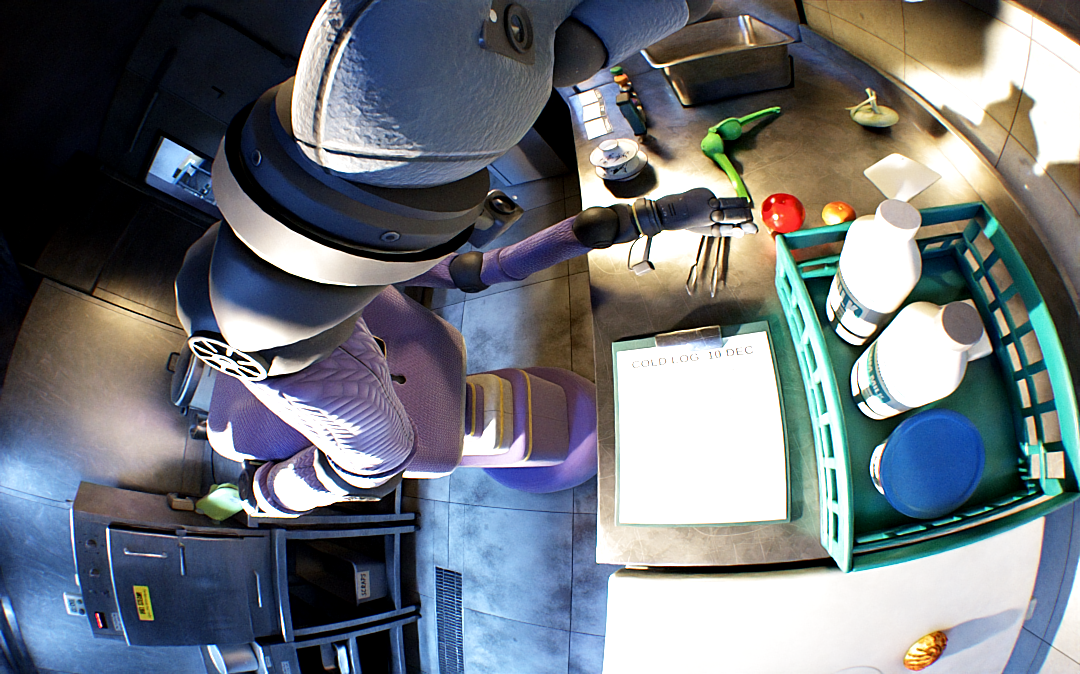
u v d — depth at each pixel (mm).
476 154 62
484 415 1018
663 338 511
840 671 195
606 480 490
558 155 1894
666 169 646
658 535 422
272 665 696
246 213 53
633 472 471
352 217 57
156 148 2061
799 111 536
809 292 428
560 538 1280
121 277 1164
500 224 146
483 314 1924
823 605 266
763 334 454
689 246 564
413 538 1598
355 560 1360
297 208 54
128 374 1130
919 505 204
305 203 53
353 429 179
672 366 503
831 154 478
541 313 1743
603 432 521
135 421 1113
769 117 568
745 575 343
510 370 1136
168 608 545
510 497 1453
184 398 1064
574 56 59
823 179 476
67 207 930
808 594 284
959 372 169
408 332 724
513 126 64
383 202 58
